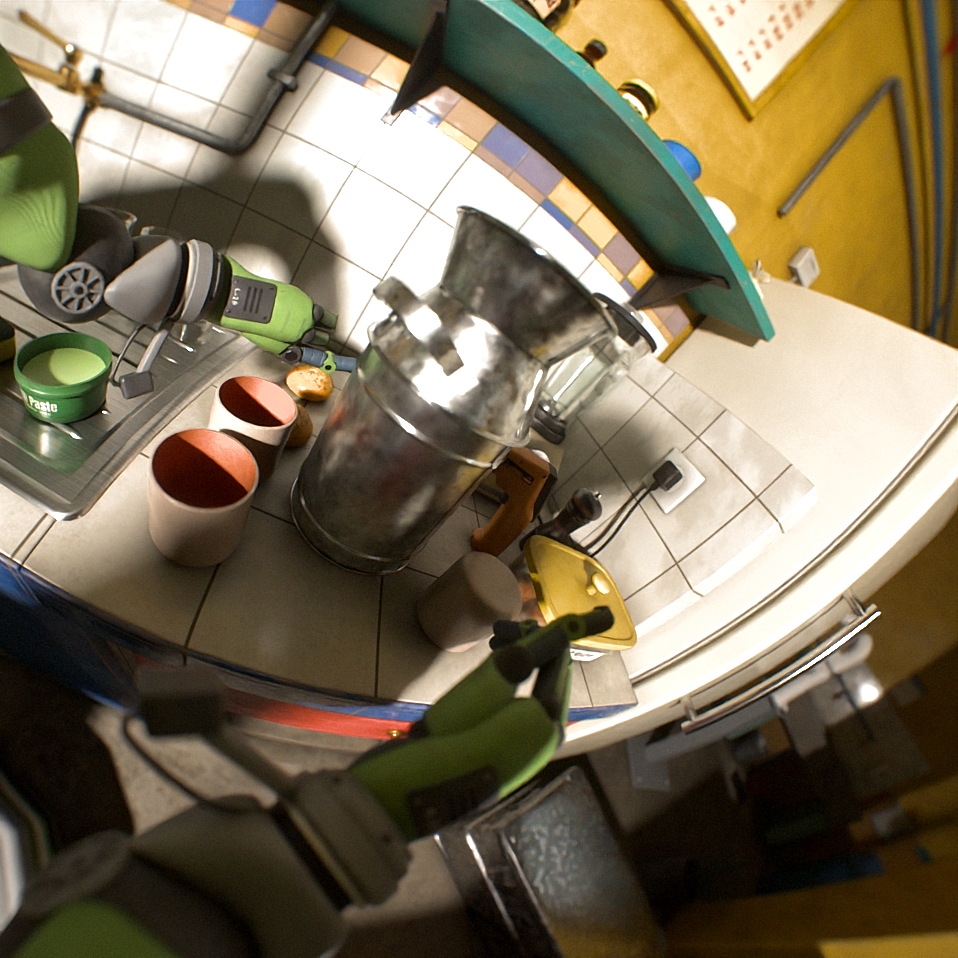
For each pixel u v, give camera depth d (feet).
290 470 1.133
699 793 4.579
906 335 0.758
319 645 0.776
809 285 1.735
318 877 0.192
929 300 1.690
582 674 1.305
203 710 0.218
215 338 1.348
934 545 4.331
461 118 1.218
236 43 0.702
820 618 1.100
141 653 0.562
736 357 1.722
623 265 1.805
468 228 0.596
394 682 0.827
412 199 1.500
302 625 0.786
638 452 1.884
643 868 2.730
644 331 1.396
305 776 0.307
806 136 1.036
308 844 0.221
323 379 1.486
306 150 1.225
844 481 0.985
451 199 1.521
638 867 2.770
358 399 0.778
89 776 1.055
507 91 1.018
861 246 1.499
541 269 0.555
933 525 0.864
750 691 1.080
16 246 0.192
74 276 0.307
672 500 1.538
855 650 2.846
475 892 1.812
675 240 1.399
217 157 1.117
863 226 1.374
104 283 0.366
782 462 1.119
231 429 0.793
